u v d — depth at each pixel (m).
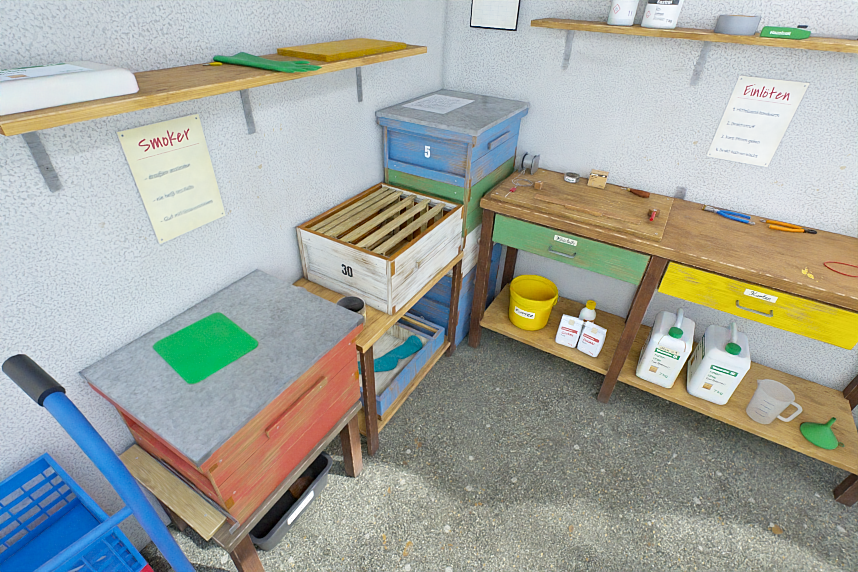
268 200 1.426
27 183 0.873
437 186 1.802
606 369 1.929
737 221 1.676
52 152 0.892
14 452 1.011
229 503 1.059
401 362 1.963
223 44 1.129
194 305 1.302
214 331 1.207
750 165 1.660
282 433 1.158
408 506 1.583
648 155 1.825
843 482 1.642
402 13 1.707
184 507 1.101
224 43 1.130
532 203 1.708
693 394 1.810
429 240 1.574
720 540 1.521
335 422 1.393
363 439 1.807
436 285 2.115
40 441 1.053
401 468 1.705
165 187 1.112
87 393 1.115
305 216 1.602
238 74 0.989
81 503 1.140
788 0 1.395
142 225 1.098
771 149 1.600
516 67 1.926
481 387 2.059
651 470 1.733
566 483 1.676
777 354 1.949
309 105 1.447
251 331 1.216
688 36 1.414
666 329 1.777
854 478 1.589
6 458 1.001
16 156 0.846
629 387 2.089
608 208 1.693
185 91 0.852
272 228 1.481
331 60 1.182
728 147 1.665
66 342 1.032
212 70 1.018
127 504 0.639
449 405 1.965
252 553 1.210
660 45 1.623
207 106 1.145
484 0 1.837
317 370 1.170
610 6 1.643
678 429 1.899
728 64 1.549
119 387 1.039
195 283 1.287
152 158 1.062
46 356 1.005
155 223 1.120
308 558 1.432
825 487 1.697
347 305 1.492
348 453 1.582
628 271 1.631
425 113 1.744
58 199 0.927
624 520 1.567
